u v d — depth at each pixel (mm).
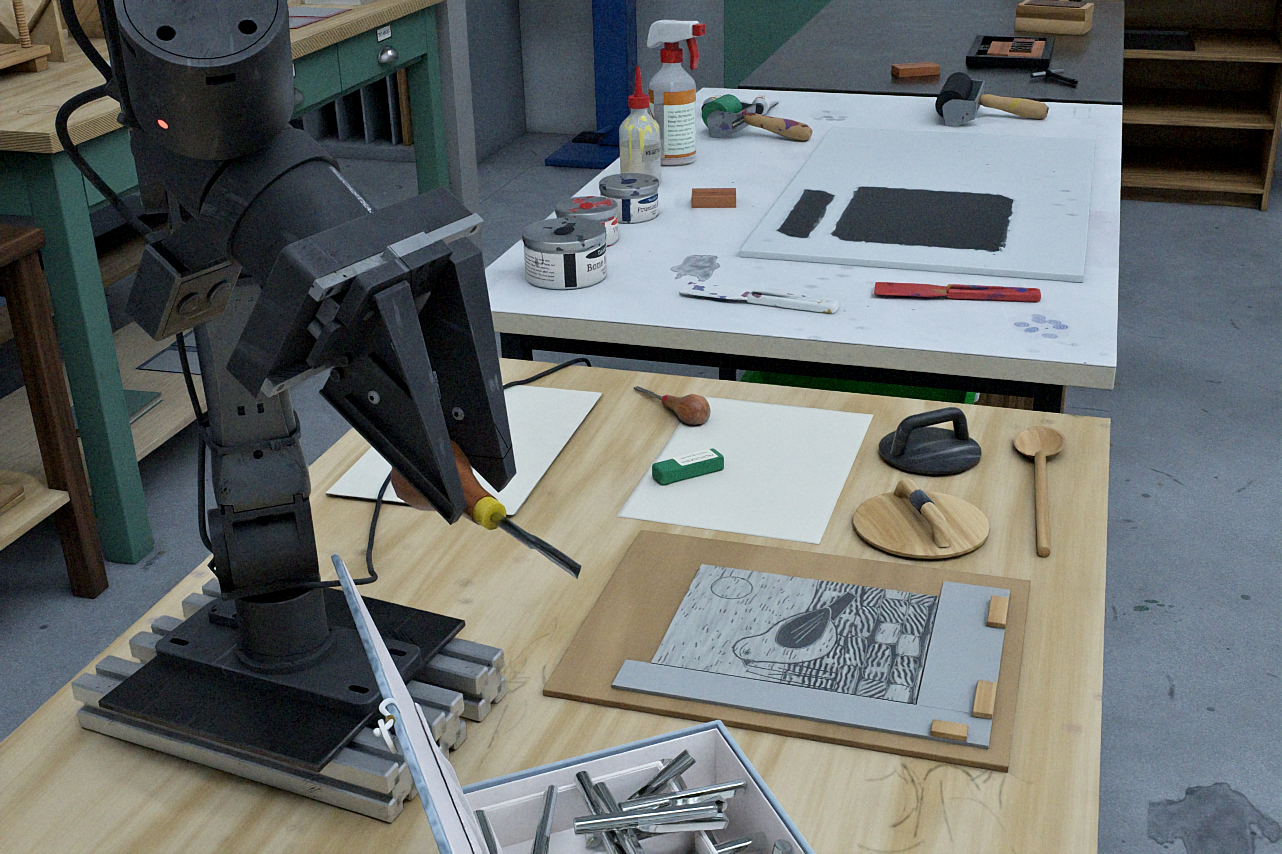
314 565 971
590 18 5864
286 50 537
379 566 1252
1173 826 2166
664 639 1124
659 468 1374
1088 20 3126
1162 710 2422
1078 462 1400
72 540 2767
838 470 1396
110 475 2850
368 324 576
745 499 1347
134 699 1005
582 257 1716
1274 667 2526
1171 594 2746
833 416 1507
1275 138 4798
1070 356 1511
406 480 595
